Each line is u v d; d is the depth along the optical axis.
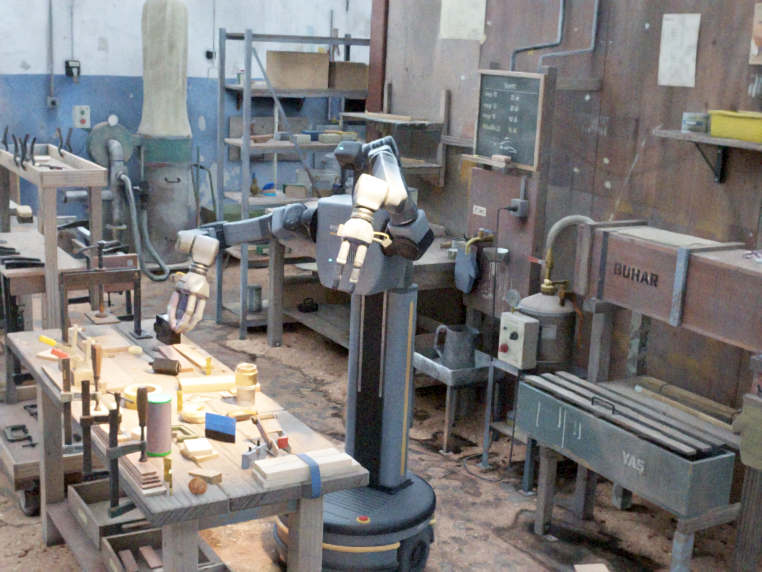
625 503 4.445
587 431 3.876
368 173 3.572
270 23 8.773
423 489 3.924
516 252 4.917
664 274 3.829
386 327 3.762
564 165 5.106
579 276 4.202
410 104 6.241
